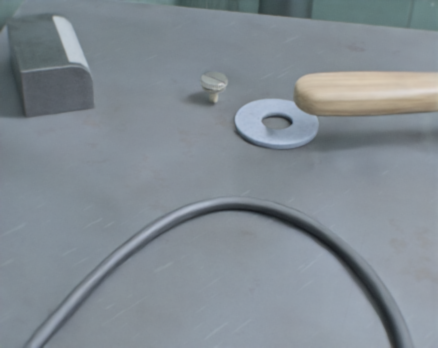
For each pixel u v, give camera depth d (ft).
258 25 1.982
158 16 2.001
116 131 1.610
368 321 1.240
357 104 1.516
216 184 1.489
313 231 1.377
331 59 1.864
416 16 6.528
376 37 1.955
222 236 1.379
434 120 1.681
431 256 1.358
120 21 1.973
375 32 1.975
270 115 1.665
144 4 2.049
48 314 1.228
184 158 1.548
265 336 1.209
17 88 1.721
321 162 1.553
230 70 1.810
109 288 1.275
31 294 1.259
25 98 1.611
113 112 1.662
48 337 1.173
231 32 1.949
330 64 1.846
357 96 1.511
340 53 1.887
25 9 2.005
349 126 1.652
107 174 1.501
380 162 1.560
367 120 1.672
